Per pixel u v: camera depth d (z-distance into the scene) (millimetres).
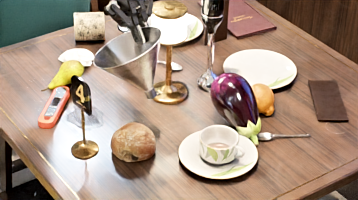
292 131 1859
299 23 3028
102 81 2014
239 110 1797
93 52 2128
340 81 2038
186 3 2367
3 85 1990
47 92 1969
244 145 1788
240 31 2213
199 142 1731
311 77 2050
